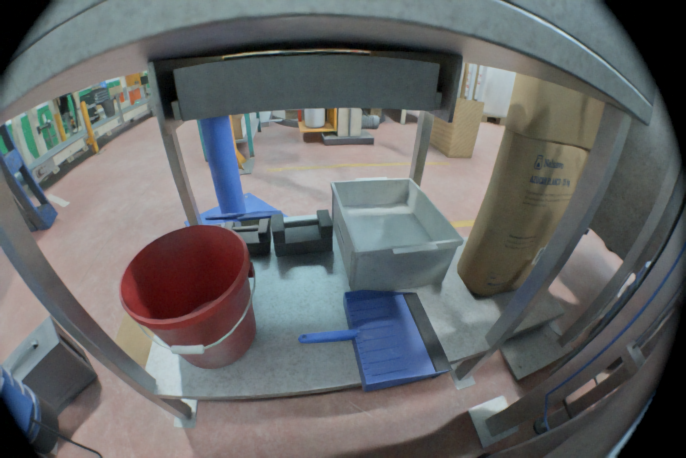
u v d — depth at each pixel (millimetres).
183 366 520
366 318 640
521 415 444
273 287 725
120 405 580
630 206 506
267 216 910
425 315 646
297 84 348
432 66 351
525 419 428
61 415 476
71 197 1694
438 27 121
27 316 743
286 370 533
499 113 3659
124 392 618
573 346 722
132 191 1699
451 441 553
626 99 149
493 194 681
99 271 1034
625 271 472
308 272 773
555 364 683
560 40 120
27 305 791
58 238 1234
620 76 133
